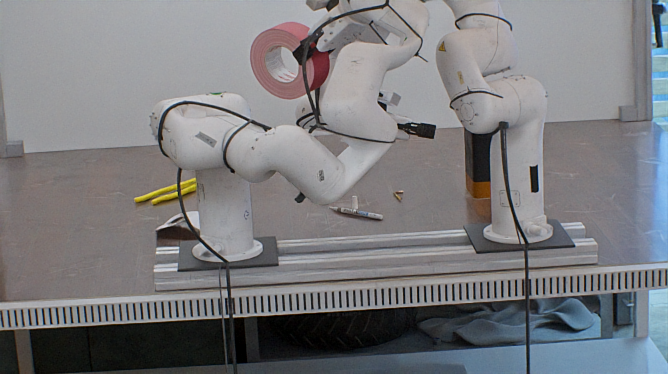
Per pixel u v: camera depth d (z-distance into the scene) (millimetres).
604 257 3148
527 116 3061
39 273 3215
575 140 4069
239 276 3086
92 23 4136
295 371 4284
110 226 3516
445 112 4250
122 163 4056
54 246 3390
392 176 3812
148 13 4137
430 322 4844
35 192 3824
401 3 2946
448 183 3729
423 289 3062
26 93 4174
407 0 2955
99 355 4553
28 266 3263
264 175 2845
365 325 4677
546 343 4713
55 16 4125
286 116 4230
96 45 4152
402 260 3088
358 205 3587
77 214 3621
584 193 3595
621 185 3644
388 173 3840
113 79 4178
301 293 3050
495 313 4820
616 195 3567
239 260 3088
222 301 3046
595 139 4070
